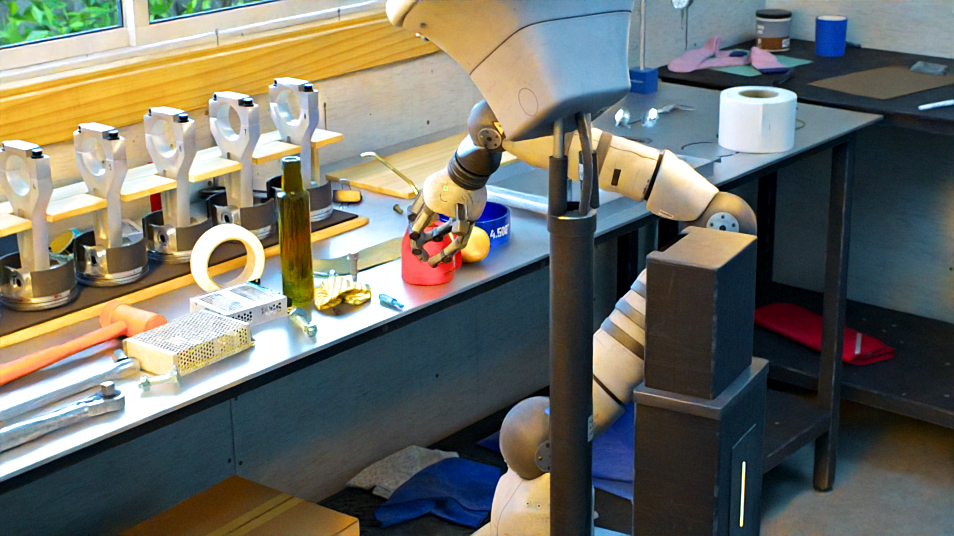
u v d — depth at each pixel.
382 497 3.278
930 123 3.499
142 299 2.407
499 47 1.733
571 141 2.079
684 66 3.936
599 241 2.778
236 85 2.910
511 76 1.744
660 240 4.073
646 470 1.954
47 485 2.783
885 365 3.919
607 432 3.545
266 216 2.611
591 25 1.734
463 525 3.158
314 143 2.704
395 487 3.268
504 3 1.682
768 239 4.457
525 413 2.088
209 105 2.603
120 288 2.408
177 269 2.490
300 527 2.669
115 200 2.406
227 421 3.091
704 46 4.116
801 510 3.667
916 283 4.278
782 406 3.693
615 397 2.084
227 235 2.378
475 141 2.110
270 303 2.311
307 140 2.694
